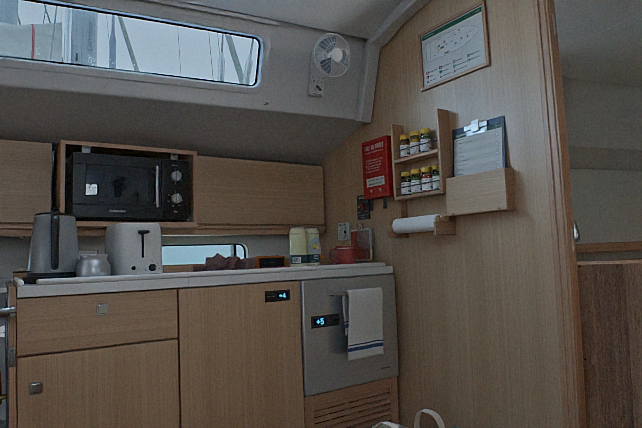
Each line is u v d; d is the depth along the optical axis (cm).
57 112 172.7
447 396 184.2
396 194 200.9
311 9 191.7
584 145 309.7
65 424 133.1
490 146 168.9
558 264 147.6
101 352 140.2
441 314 187.6
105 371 140.4
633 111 316.7
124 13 168.5
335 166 247.0
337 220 244.8
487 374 169.5
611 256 332.4
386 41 213.4
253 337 168.1
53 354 133.1
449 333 184.1
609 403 147.4
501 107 166.7
